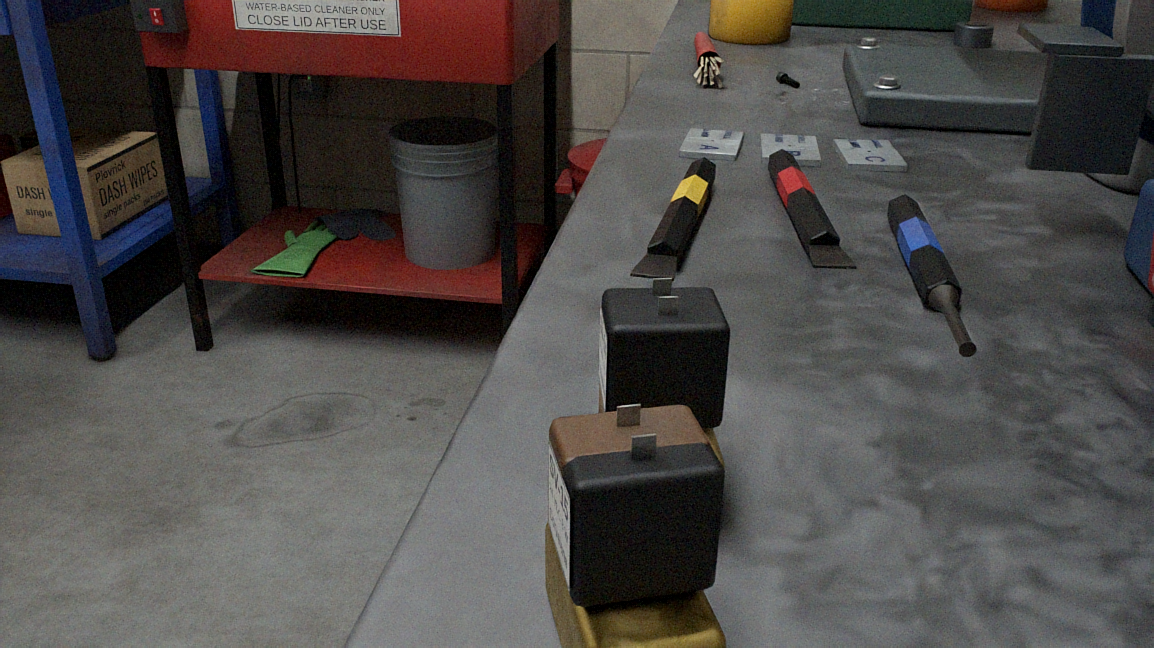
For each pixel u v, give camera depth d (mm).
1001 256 539
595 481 231
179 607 1560
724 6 1063
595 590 243
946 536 324
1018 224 584
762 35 1062
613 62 2480
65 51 2719
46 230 2361
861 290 497
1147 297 493
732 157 688
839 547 318
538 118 2575
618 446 243
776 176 632
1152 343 449
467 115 2604
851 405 397
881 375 419
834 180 654
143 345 2344
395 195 2740
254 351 2323
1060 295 494
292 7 1919
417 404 2117
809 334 453
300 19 1927
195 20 1965
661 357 307
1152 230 492
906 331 457
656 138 739
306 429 2025
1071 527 329
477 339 2390
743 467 358
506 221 2045
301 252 2316
